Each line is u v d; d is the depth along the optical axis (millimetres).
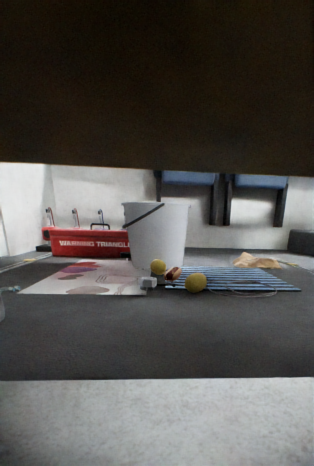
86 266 1176
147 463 214
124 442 233
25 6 76
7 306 642
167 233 1080
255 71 102
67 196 1947
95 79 111
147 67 102
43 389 299
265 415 271
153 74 106
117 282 910
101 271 1081
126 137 176
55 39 88
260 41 87
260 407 283
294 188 2039
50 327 532
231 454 225
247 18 78
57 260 1309
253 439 241
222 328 556
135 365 406
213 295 796
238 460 219
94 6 75
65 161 240
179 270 970
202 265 1308
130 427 250
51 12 78
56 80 112
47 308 638
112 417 261
